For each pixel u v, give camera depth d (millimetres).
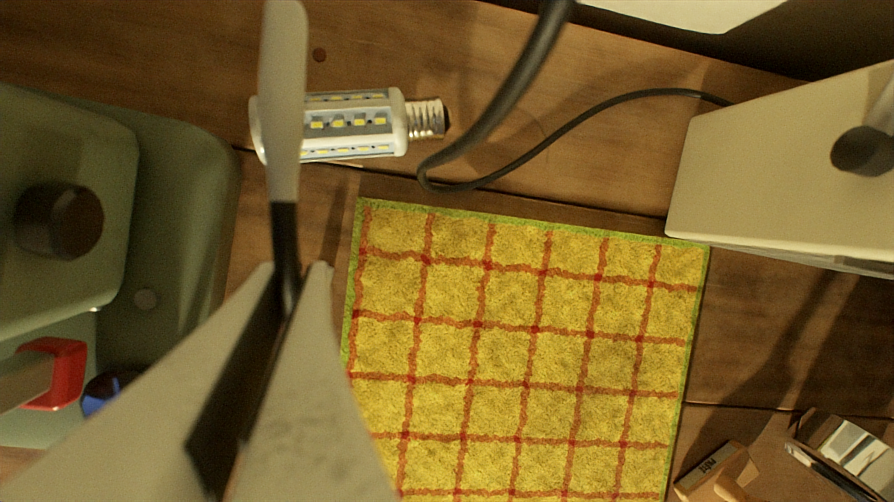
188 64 243
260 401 71
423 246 273
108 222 181
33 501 54
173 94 243
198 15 240
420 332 280
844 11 244
